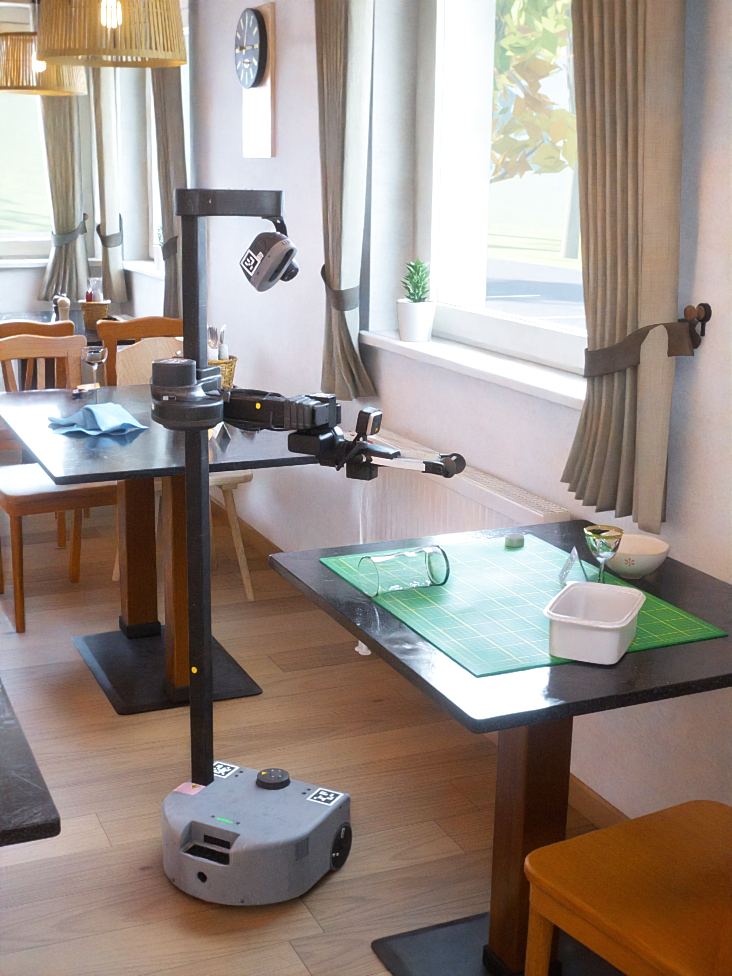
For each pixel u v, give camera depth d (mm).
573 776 3002
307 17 4110
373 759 3232
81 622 4168
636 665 1870
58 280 6544
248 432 3475
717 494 2449
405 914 2555
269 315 4669
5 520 5348
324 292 4170
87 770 3146
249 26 4465
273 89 4421
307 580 2236
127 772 3140
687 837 1967
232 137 4886
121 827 2876
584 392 2854
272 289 4617
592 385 2621
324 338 3971
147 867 2712
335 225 3747
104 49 3392
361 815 2949
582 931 1800
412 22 3707
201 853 2563
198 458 2566
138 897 2599
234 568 4757
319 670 3803
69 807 2961
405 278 3631
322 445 2428
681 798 2631
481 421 3280
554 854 1914
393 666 1900
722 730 2492
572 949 2417
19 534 3994
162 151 5358
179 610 3463
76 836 2833
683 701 2599
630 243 2471
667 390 2462
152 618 4007
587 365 2590
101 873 2685
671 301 2430
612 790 2864
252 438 3399
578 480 2731
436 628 2003
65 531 4985
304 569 2297
